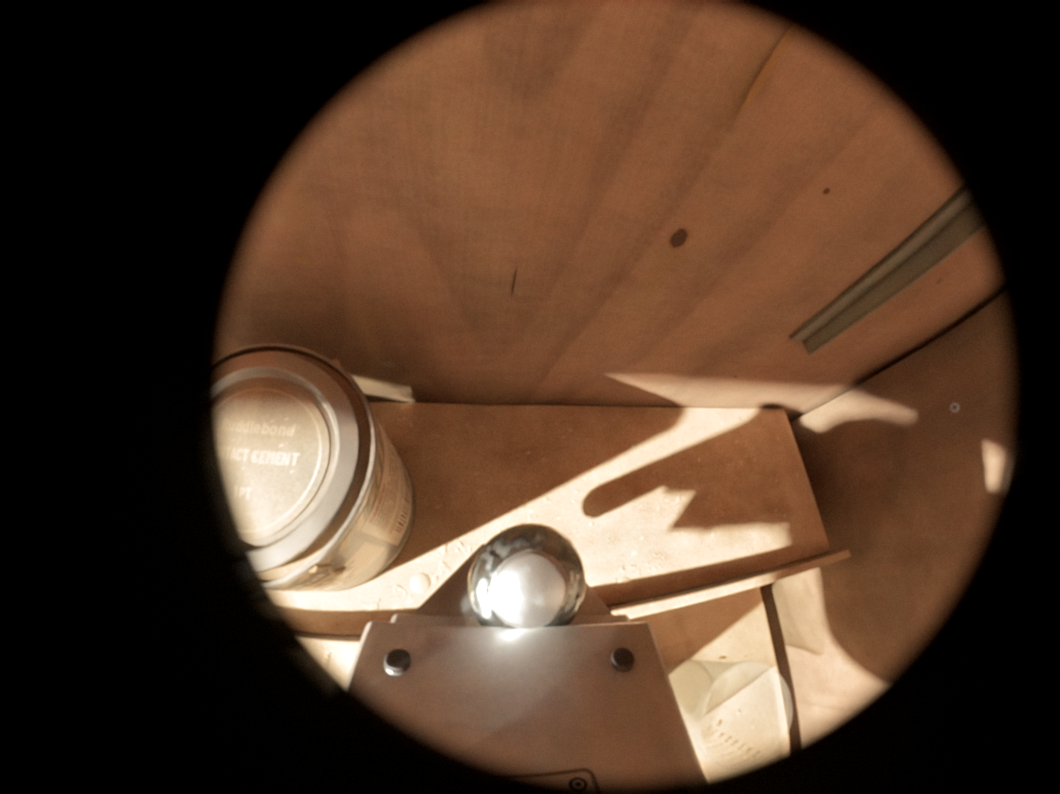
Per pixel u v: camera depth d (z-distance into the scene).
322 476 0.102
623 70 0.078
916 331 0.224
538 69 0.075
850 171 0.110
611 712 0.070
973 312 0.210
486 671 0.075
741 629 0.314
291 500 0.095
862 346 0.233
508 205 0.108
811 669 0.301
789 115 0.092
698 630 0.301
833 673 0.278
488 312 0.152
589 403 0.254
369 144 0.082
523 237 0.120
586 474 0.231
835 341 0.221
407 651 0.074
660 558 0.222
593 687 0.075
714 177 0.109
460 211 0.107
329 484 0.099
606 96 0.083
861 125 0.094
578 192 0.108
